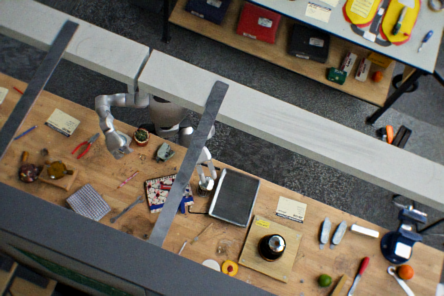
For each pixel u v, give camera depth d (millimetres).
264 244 2447
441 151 3863
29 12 1169
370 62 3661
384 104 3584
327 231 2549
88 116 2635
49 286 2315
